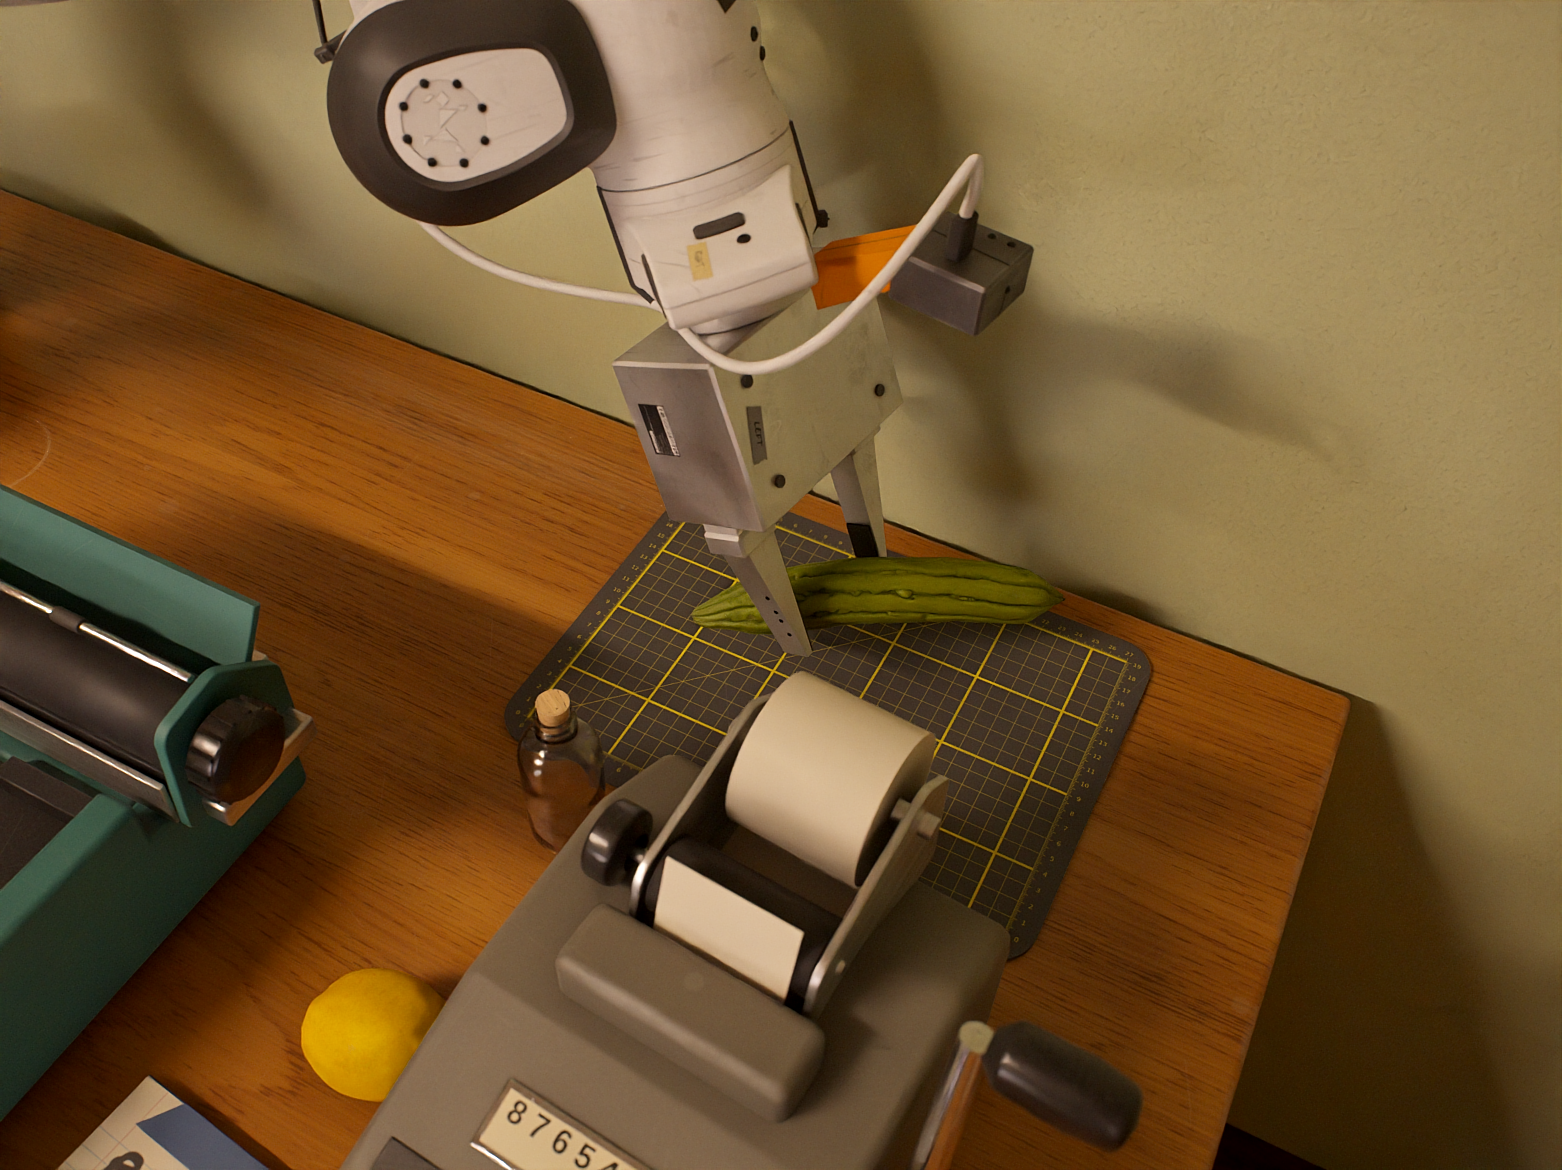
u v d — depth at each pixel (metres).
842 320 0.537
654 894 0.524
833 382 0.665
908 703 0.764
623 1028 0.512
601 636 0.789
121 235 1.039
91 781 0.628
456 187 0.558
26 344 0.950
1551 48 0.548
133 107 0.978
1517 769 0.794
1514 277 0.614
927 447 0.842
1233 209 0.653
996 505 0.847
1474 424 0.668
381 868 0.689
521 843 0.701
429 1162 0.500
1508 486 0.681
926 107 0.692
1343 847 0.903
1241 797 0.733
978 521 0.863
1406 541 0.729
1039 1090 0.414
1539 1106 0.985
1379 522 0.729
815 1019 0.515
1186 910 0.688
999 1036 0.425
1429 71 0.574
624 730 0.746
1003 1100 0.621
